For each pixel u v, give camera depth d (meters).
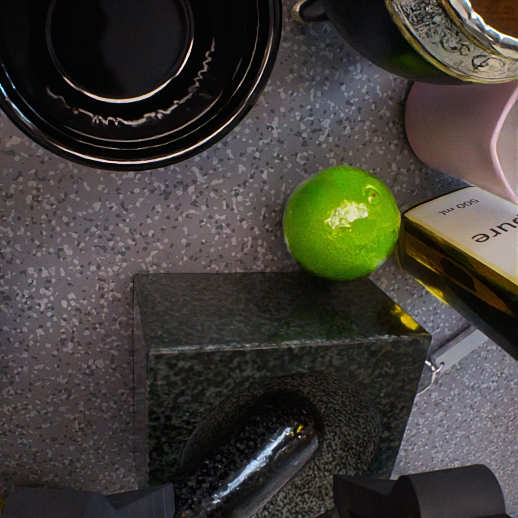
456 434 0.394
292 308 0.253
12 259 0.254
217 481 0.215
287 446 0.238
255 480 0.222
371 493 0.134
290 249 0.252
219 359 0.214
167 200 0.264
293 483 0.284
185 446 0.248
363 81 0.265
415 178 0.295
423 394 0.365
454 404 0.378
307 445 0.246
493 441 0.412
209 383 0.218
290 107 0.261
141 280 0.266
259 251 0.288
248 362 0.219
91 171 0.248
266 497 0.227
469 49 0.145
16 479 0.306
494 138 0.205
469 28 0.137
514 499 0.463
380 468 0.268
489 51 0.142
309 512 0.273
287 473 0.236
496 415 0.399
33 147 0.236
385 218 0.233
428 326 0.340
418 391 0.357
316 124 0.268
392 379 0.244
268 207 0.279
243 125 0.258
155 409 0.216
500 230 0.243
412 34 0.147
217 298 0.256
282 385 0.278
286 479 0.237
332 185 0.232
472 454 0.411
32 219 0.249
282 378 0.273
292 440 0.241
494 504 0.102
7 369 0.276
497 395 0.389
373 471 0.267
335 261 0.236
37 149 0.237
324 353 0.227
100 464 0.317
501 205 0.265
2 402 0.283
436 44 0.148
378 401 0.247
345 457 0.278
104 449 0.313
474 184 0.247
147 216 0.264
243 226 0.280
